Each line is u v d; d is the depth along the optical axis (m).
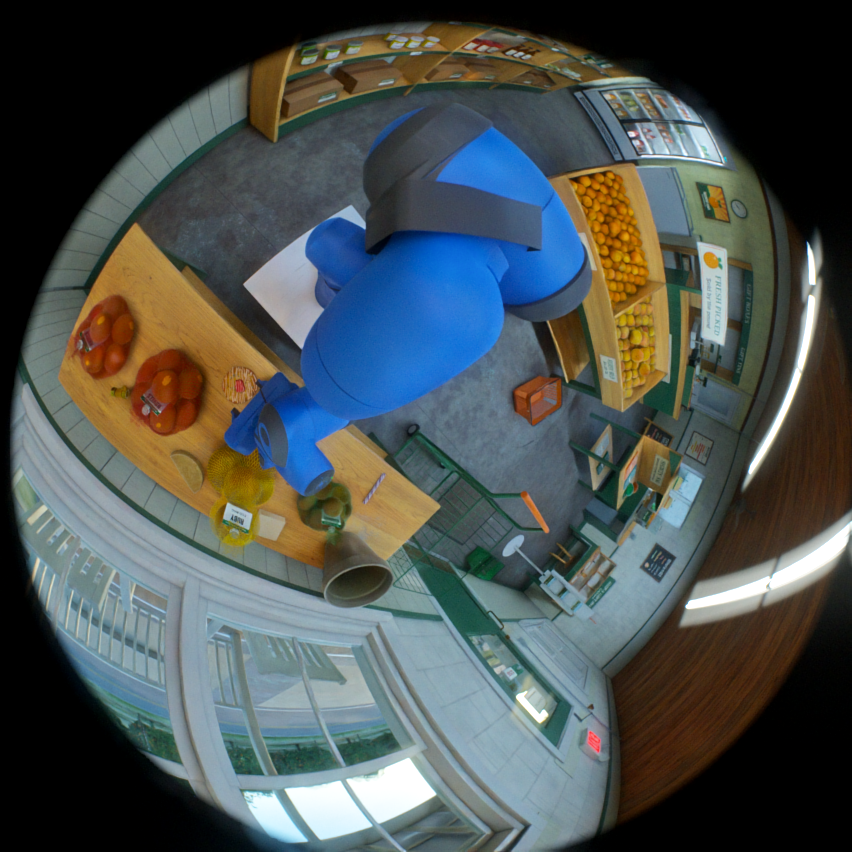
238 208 0.668
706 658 0.745
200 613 0.416
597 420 3.212
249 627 0.539
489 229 0.113
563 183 0.667
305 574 0.891
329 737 0.359
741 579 1.027
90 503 0.219
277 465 0.407
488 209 0.106
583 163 1.302
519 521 3.186
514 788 0.299
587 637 3.381
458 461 2.149
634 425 4.331
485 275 0.129
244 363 0.520
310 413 0.366
